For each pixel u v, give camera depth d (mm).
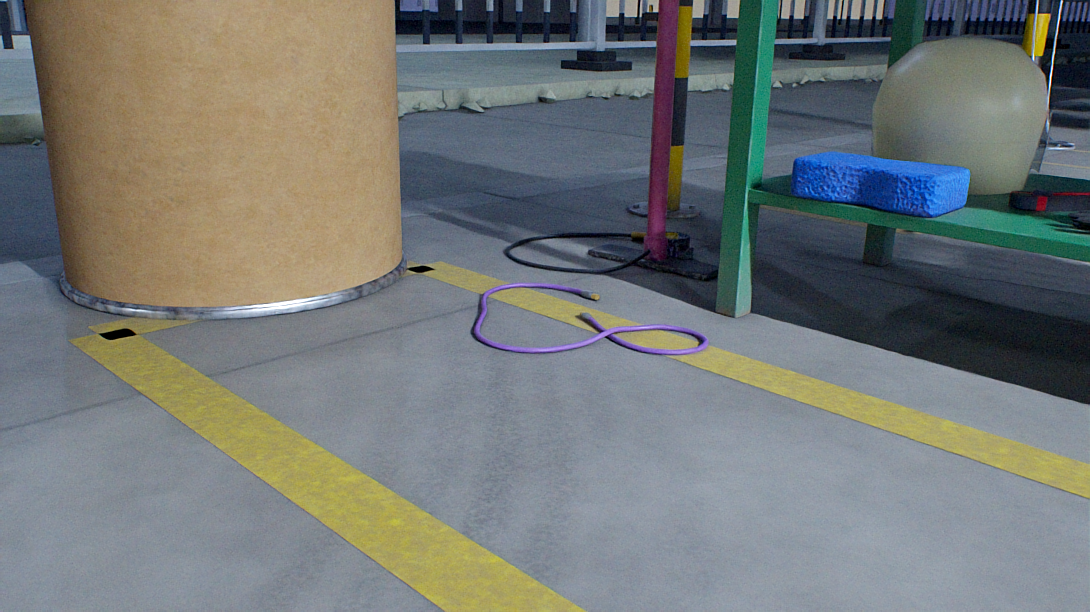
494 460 962
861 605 736
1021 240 1108
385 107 1499
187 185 1321
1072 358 1281
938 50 1345
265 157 1339
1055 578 777
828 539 828
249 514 852
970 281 1645
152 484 903
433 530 830
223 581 753
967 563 796
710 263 1736
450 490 900
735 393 1142
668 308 1467
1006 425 1066
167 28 1257
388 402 1099
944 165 1246
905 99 1351
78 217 1389
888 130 1386
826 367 1232
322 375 1176
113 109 1299
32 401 1087
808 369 1224
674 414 1079
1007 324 1418
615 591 748
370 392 1127
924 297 1547
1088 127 4004
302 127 1357
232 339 1298
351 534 821
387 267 1566
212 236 1347
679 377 1189
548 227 2004
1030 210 1237
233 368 1194
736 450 993
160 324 1352
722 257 1417
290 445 986
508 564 781
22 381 1143
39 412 1058
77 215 1390
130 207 1338
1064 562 800
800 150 3207
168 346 1268
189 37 1263
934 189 1169
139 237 1350
